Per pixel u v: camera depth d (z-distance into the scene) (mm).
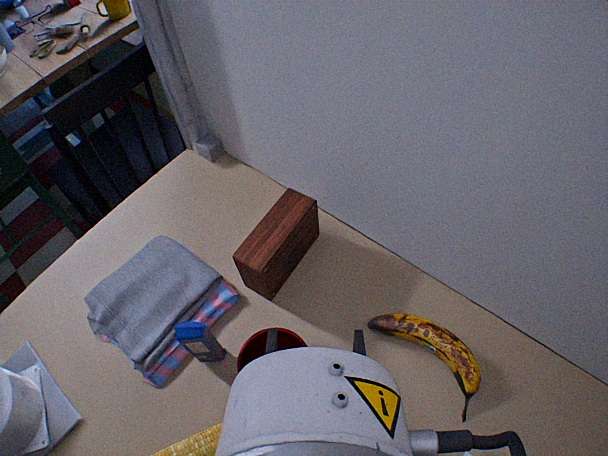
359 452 106
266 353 177
